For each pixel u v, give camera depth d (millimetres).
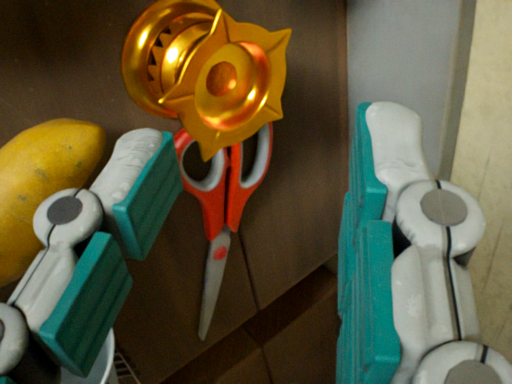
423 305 61
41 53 200
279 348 545
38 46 198
